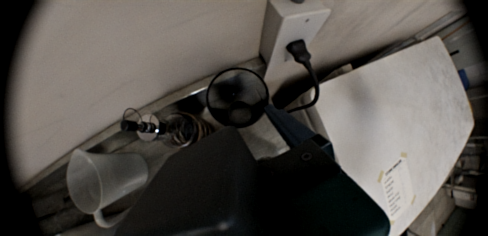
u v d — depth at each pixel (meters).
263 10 0.151
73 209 0.267
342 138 0.322
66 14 0.051
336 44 0.352
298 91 0.970
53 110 0.108
